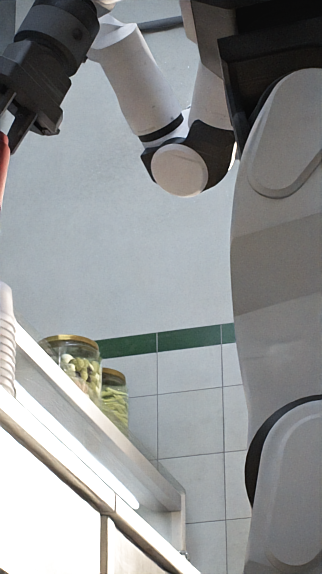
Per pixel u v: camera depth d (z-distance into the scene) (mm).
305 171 1506
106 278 3795
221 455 3532
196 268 3734
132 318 3733
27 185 3965
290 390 1459
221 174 2097
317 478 1370
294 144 1517
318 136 1518
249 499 1412
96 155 3939
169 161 2100
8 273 3881
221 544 3452
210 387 3604
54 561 2097
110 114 3974
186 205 3808
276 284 1495
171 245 3778
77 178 3929
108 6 2051
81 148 3960
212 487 3509
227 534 3457
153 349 3683
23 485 2025
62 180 3940
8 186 3980
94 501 2267
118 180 3892
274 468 1388
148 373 3663
